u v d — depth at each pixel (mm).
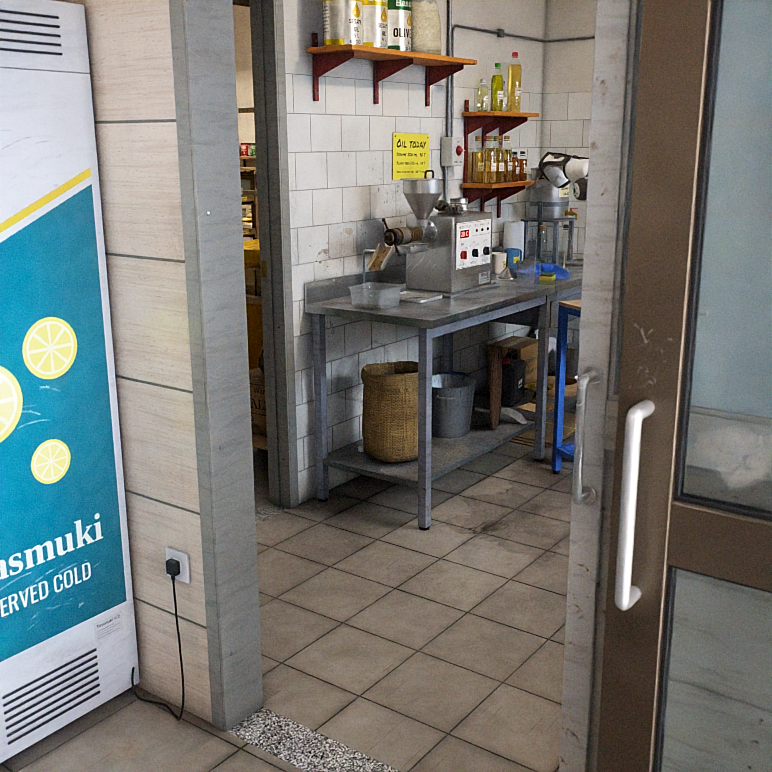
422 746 2447
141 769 2366
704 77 1230
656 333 1338
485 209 5010
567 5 5148
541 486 4275
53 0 2307
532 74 5211
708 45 1224
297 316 3887
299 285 3869
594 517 1657
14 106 2119
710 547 1359
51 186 2224
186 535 2441
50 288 2262
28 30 2121
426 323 3562
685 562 1387
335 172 3951
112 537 2529
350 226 4087
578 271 4832
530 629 3027
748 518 1321
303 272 3877
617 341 1576
